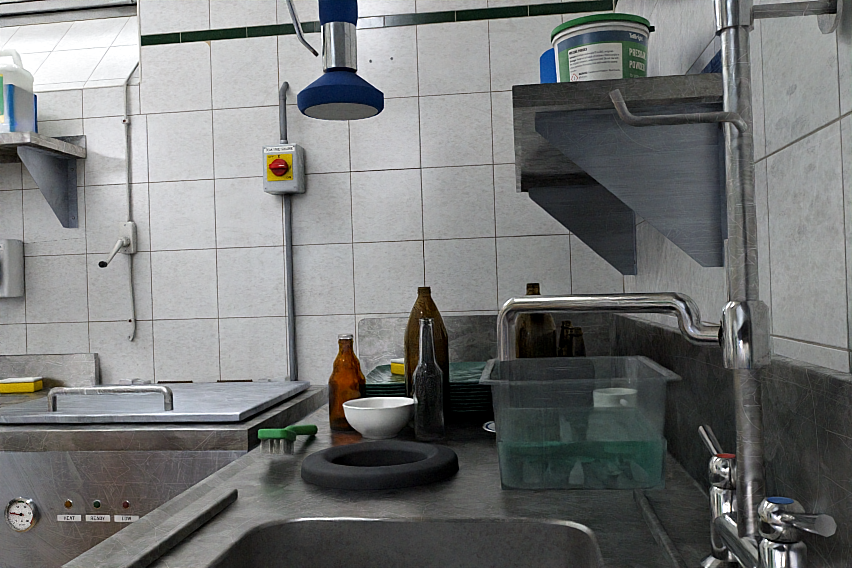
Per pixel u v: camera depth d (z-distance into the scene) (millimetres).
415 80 2109
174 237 2193
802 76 731
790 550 548
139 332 2205
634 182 1040
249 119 2167
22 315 2250
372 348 2060
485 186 2084
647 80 981
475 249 2087
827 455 574
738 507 638
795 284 769
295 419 1743
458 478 1094
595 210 1831
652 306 690
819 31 686
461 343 2031
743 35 631
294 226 2150
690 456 1055
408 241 2110
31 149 2051
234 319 2171
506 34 2079
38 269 2245
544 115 1044
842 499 549
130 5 2526
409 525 911
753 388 628
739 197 631
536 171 1760
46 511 1489
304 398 1830
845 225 646
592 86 990
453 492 1019
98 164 2222
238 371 2169
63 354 2192
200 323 2183
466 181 2091
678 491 987
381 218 2119
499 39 2081
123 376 2211
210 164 2181
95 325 2222
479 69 2087
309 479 1095
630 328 1598
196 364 2184
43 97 2244
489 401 1585
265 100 2161
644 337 1419
